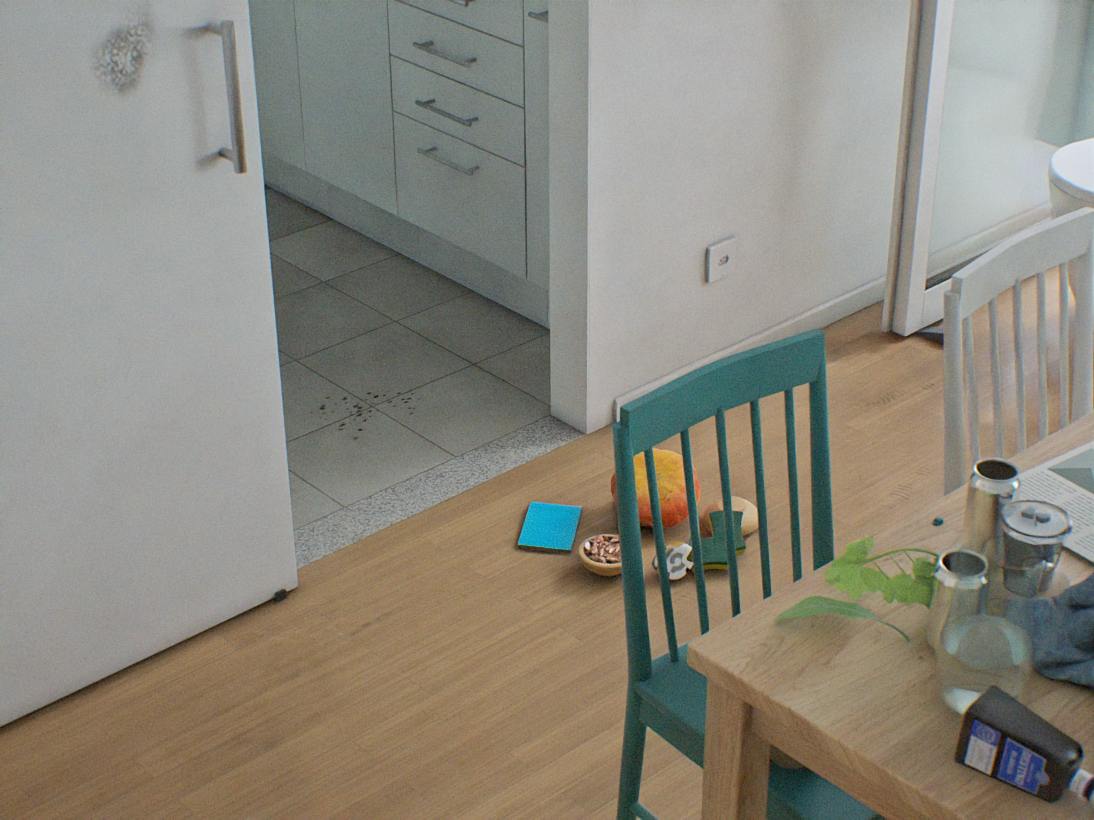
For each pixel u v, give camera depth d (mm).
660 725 2765
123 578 3450
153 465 3400
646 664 2759
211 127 3216
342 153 5025
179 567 3530
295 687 3491
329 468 4150
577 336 4170
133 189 3158
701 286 4342
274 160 5423
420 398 4414
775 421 4308
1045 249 3119
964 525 2512
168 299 3288
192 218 3259
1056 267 4984
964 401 4380
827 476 2889
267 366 3492
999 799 2108
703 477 4105
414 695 3468
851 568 2328
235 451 3516
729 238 4342
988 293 3036
